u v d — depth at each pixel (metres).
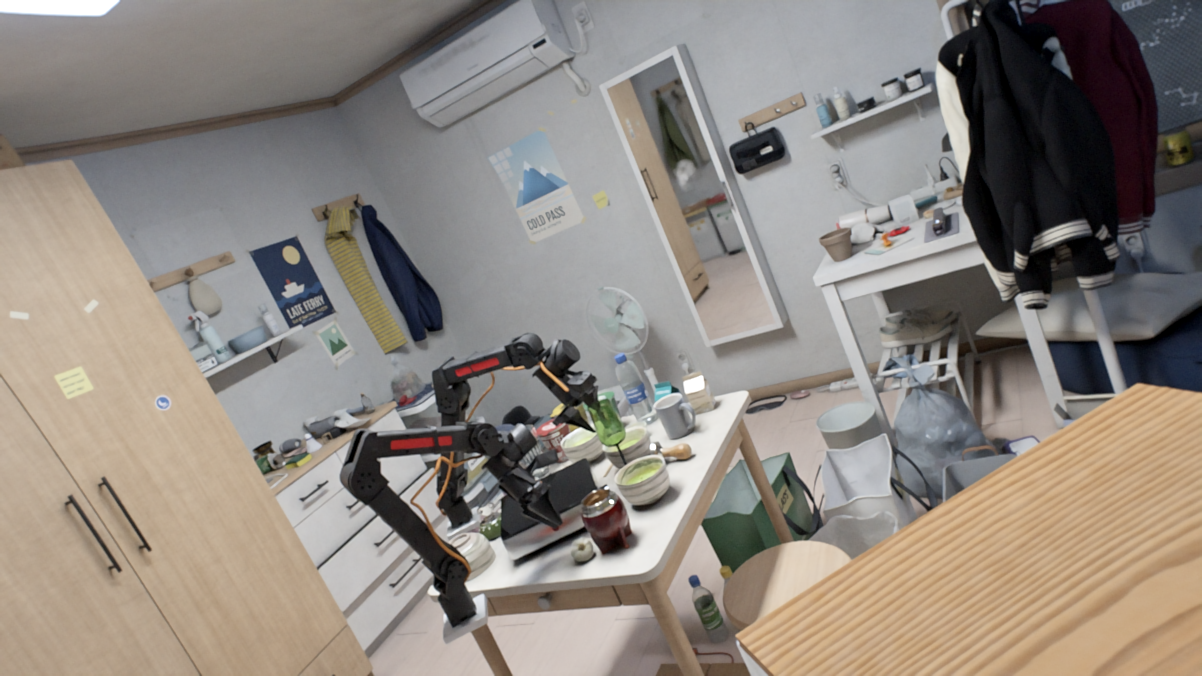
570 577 1.563
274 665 2.633
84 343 2.394
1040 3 2.357
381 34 3.464
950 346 2.980
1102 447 1.139
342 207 3.956
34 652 2.133
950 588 1.002
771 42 3.256
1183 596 0.864
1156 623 0.844
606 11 3.492
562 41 3.546
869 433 2.698
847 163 3.315
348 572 3.081
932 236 2.590
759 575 1.773
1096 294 2.372
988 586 0.978
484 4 3.700
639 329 4.064
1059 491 1.088
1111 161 2.124
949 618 0.956
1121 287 2.582
